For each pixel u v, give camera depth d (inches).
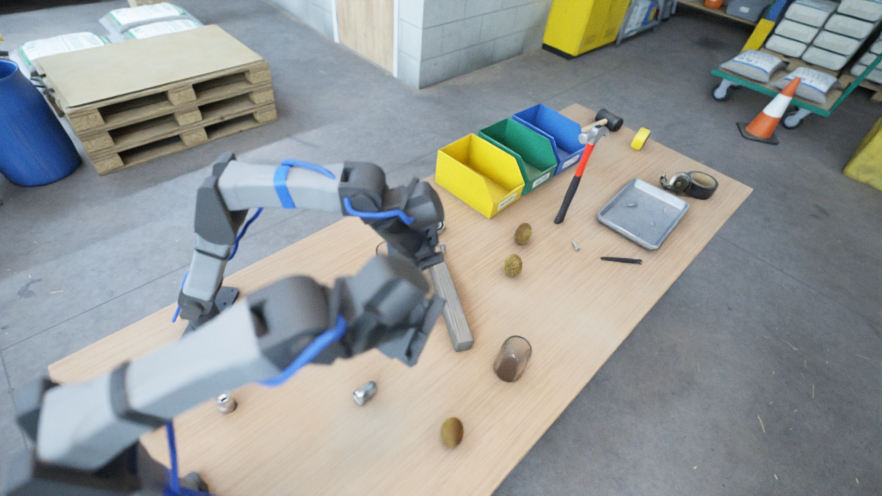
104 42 114.92
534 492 59.63
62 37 124.04
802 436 68.70
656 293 43.35
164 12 132.55
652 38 200.33
